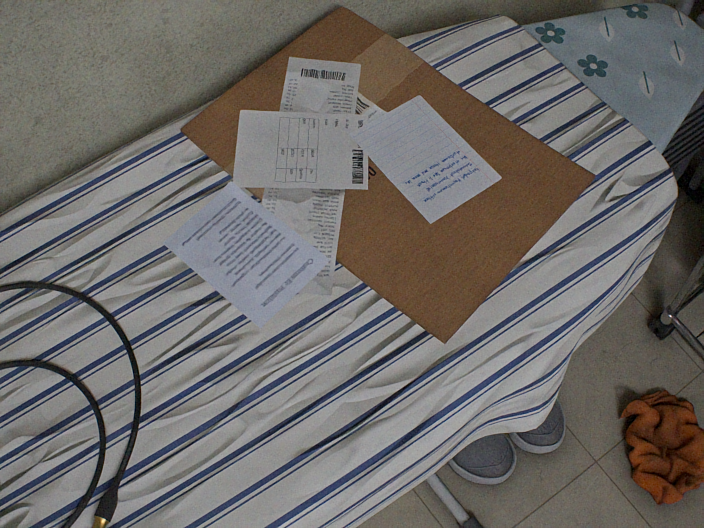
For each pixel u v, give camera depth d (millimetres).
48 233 689
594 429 1550
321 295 664
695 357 1625
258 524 567
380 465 594
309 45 784
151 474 588
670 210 741
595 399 1581
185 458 595
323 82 765
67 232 692
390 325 651
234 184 712
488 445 1477
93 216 700
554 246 681
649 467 1462
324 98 757
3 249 678
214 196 712
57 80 687
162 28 719
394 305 657
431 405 611
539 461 1519
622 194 711
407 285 664
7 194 745
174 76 772
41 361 632
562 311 657
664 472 1469
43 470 587
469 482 1499
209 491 581
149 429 606
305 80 765
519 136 742
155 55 738
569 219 697
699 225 1789
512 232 687
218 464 593
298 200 705
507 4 1021
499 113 755
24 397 616
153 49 731
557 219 695
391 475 605
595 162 728
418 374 625
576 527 1453
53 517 569
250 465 591
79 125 742
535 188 711
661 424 1504
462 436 653
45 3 621
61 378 625
